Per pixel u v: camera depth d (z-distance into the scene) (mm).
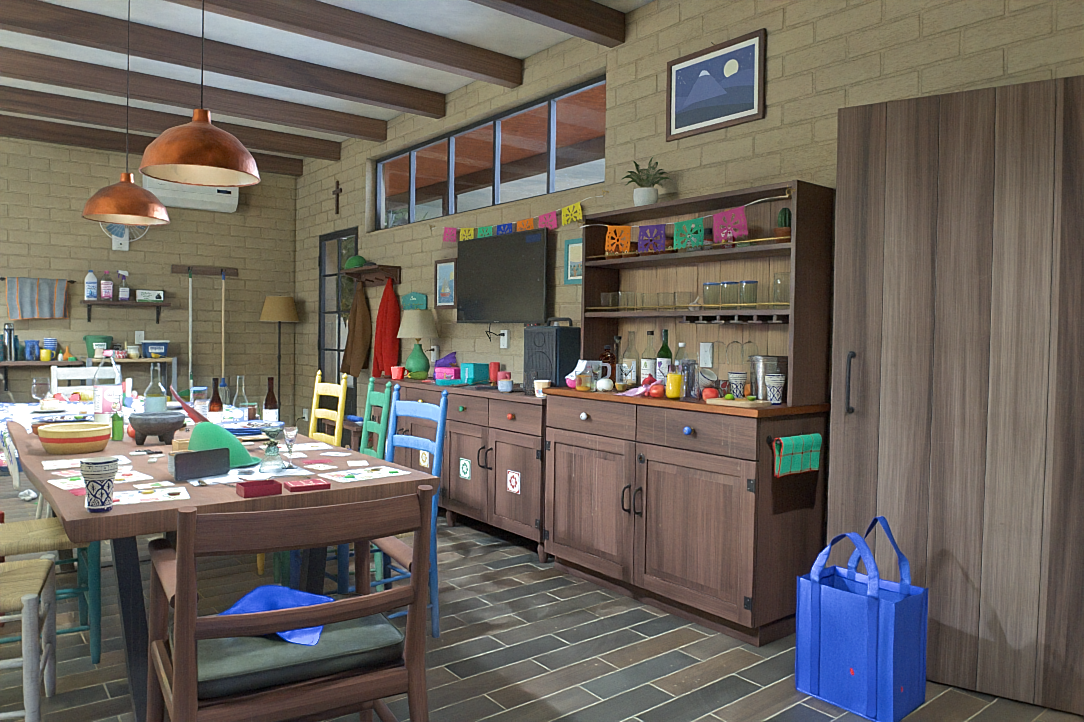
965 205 2529
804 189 2976
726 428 2943
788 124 3272
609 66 4139
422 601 1738
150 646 1899
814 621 2504
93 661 2648
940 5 2761
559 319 4211
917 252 2615
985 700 2480
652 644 2926
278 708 1608
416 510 1694
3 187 6225
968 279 2528
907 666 2369
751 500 2854
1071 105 2354
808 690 2524
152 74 5090
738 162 3477
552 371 4045
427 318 5297
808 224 3000
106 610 3160
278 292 7698
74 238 6562
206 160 2379
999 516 2487
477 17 4124
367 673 1742
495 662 2745
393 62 4836
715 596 2999
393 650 1787
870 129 2694
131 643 2133
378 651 1765
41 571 2259
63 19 3991
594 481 3540
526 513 3996
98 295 6695
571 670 2689
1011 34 2573
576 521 3641
